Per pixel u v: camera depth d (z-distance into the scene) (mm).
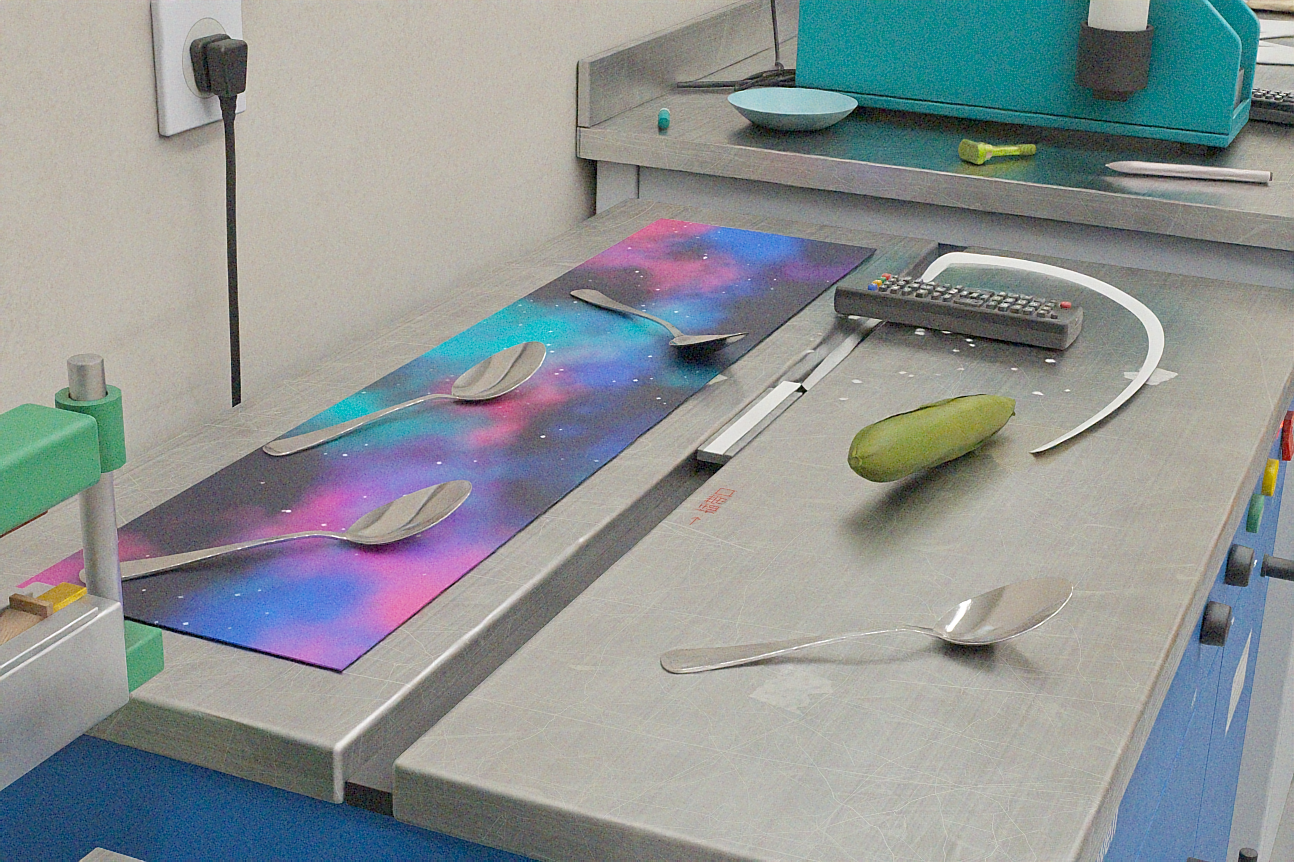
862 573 1016
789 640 932
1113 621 973
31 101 1124
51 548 1018
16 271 1137
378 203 1491
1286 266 1590
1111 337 1386
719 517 1078
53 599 787
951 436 1132
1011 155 1707
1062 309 1374
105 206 1200
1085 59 1697
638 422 1203
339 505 1075
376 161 1478
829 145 1737
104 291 1213
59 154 1154
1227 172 1649
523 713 873
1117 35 1674
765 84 1963
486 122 1626
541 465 1135
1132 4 1671
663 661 918
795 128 1773
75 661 773
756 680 907
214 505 1070
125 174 1212
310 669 905
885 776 831
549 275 1489
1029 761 846
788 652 925
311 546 1025
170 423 1298
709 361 1311
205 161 1284
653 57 1879
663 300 1433
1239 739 1581
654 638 943
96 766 919
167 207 1256
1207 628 1154
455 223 1607
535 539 1044
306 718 864
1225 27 1697
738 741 855
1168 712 1074
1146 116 1749
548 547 1036
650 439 1182
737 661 918
